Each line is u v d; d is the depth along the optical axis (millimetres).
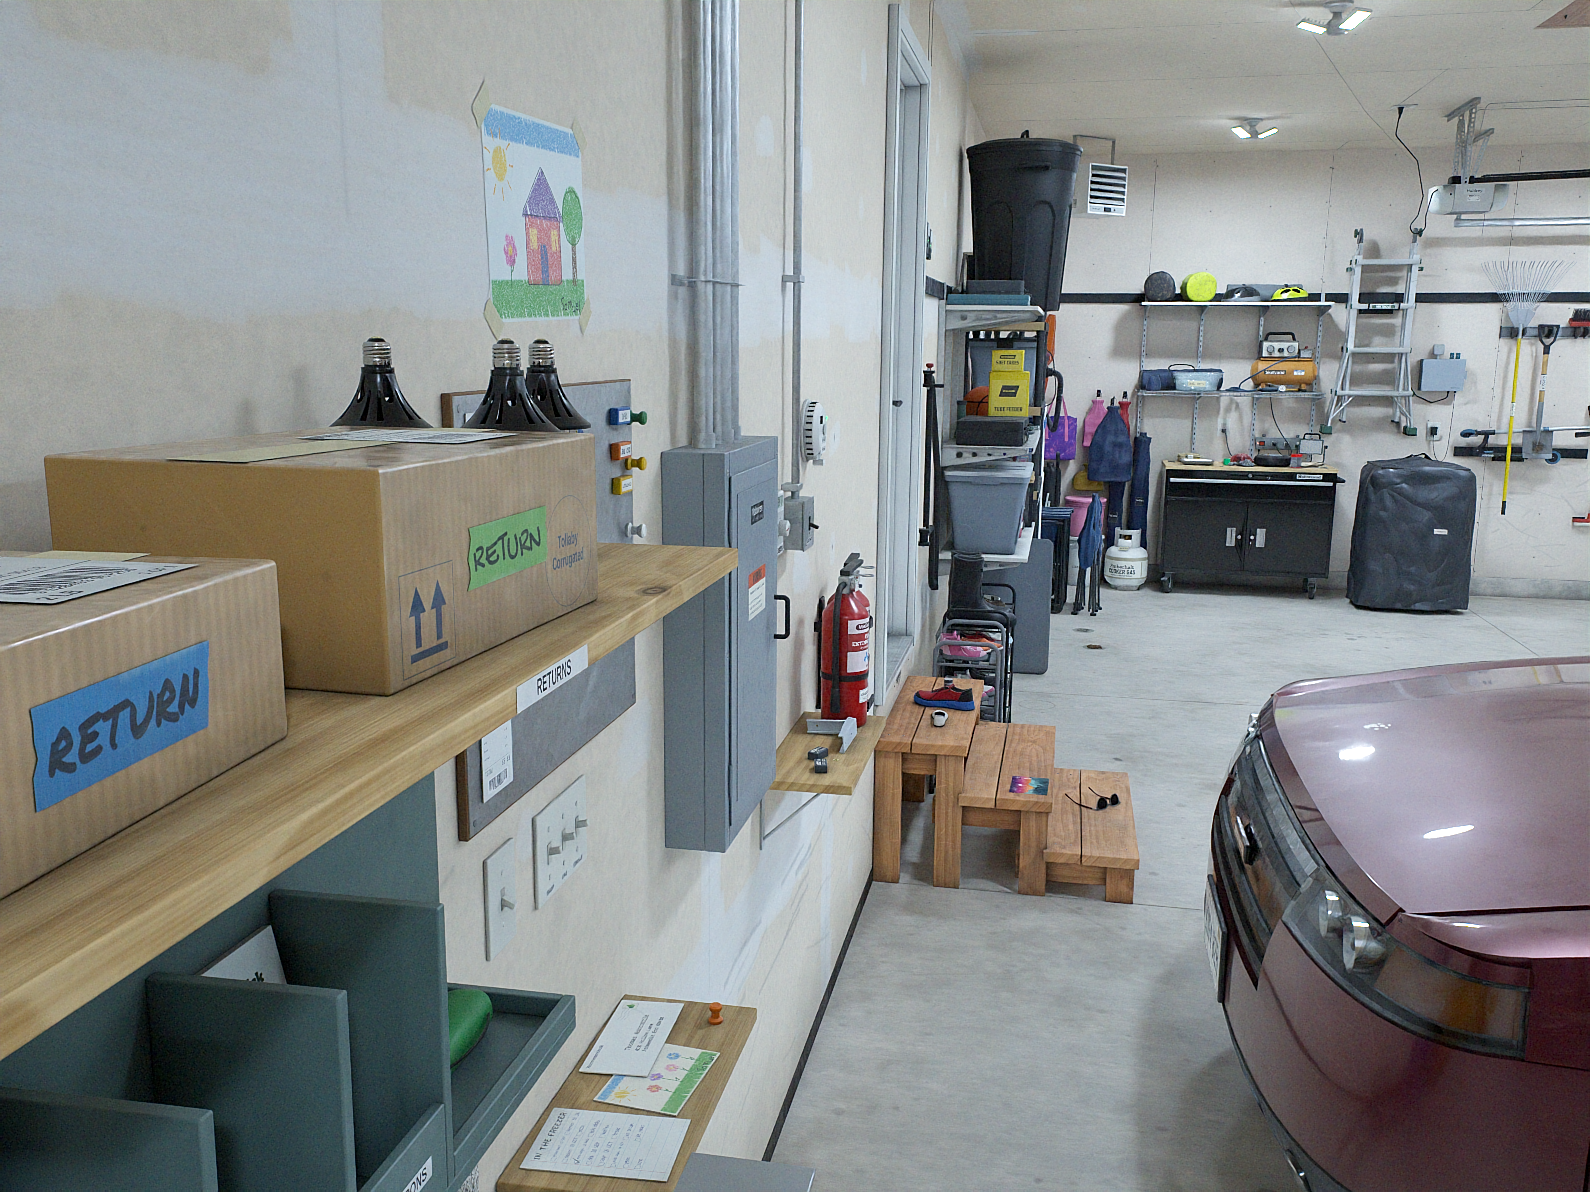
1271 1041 2493
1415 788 2693
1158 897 4491
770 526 2258
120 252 846
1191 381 9683
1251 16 5733
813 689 3319
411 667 719
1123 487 10161
